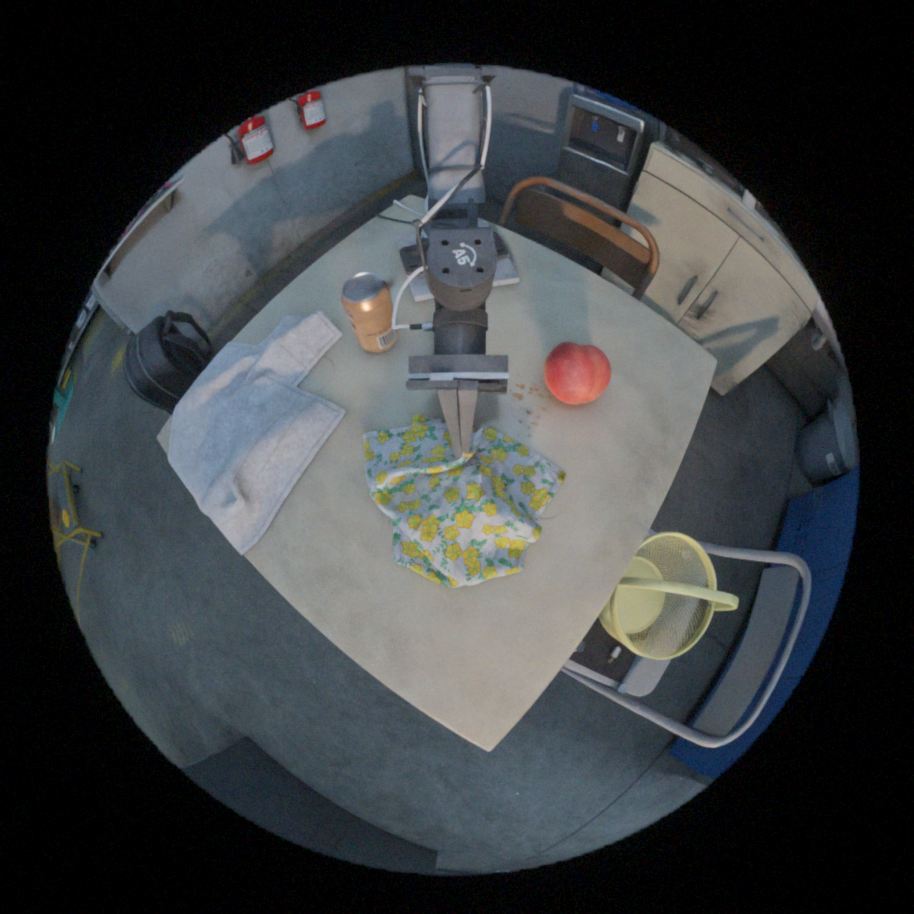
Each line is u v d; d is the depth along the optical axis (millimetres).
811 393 1169
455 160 253
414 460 443
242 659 1041
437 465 416
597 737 949
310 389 497
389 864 537
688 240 805
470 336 336
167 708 935
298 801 752
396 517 426
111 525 1176
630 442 467
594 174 957
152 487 1227
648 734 932
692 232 766
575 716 981
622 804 822
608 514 440
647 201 787
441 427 467
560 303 535
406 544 430
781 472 1198
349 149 1298
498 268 540
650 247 570
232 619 1083
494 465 445
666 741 911
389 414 483
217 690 996
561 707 994
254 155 829
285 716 983
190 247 1028
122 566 1121
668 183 677
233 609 1094
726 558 1109
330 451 470
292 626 1083
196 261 1115
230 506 408
